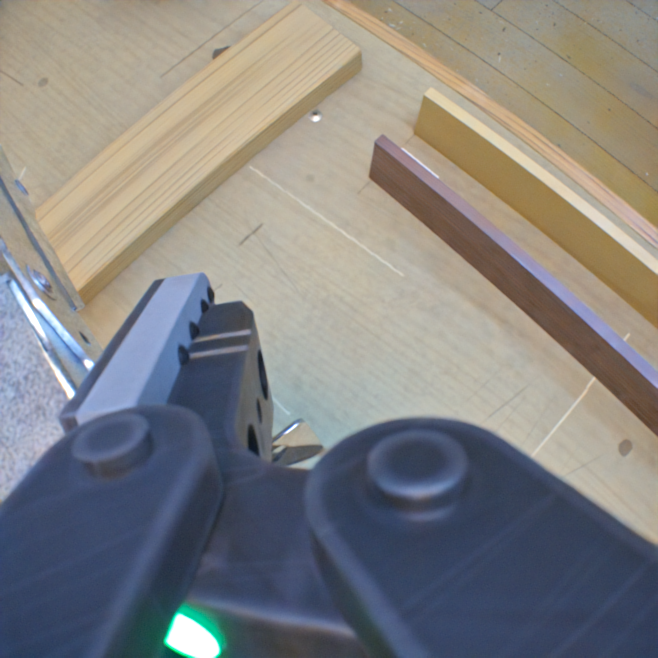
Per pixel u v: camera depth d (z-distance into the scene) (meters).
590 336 0.235
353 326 0.272
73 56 0.329
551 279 0.236
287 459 0.098
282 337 0.274
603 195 0.276
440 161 0.288
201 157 0.281
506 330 0.264
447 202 0.249
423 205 0.267
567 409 0.253
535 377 0.258
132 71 0.320
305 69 0.288
